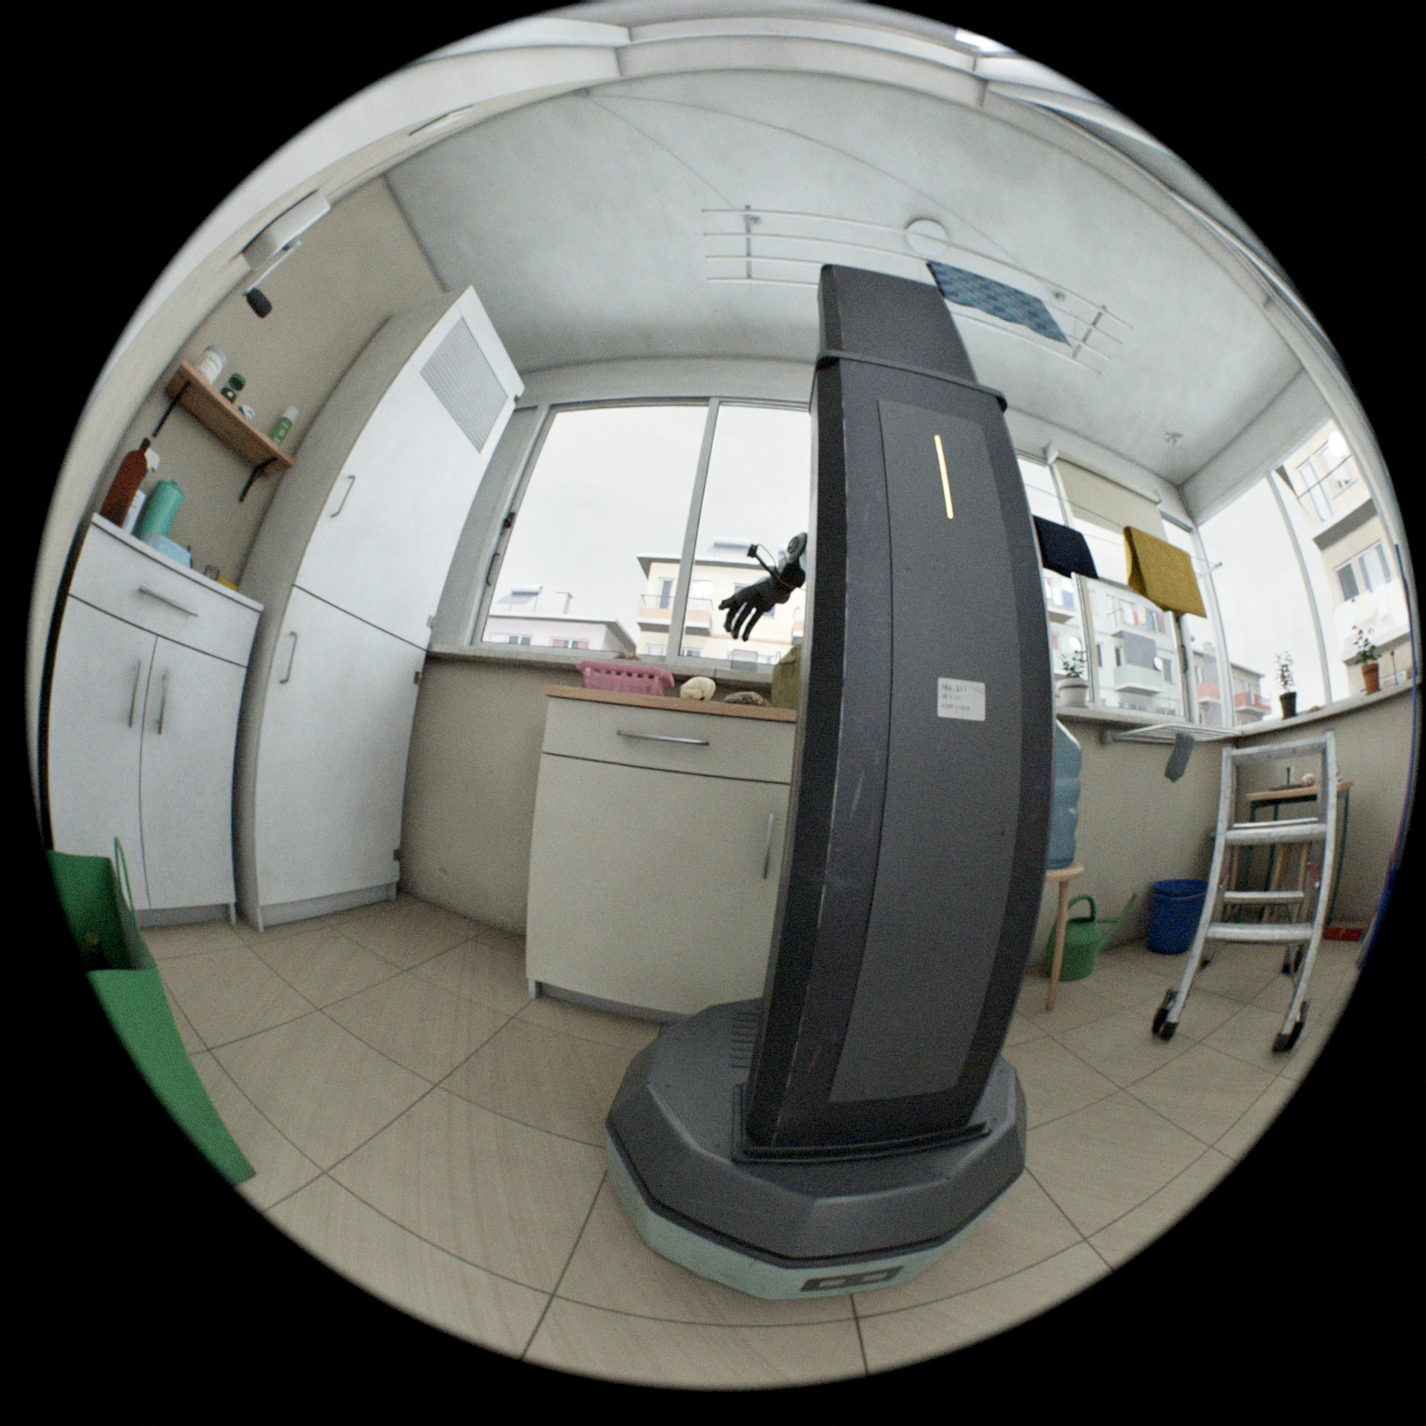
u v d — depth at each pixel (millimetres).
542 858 929
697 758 961
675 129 597
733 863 913
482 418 1383
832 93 376
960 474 383
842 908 312
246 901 575
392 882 1184
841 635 357
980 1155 208
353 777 1015
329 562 847
